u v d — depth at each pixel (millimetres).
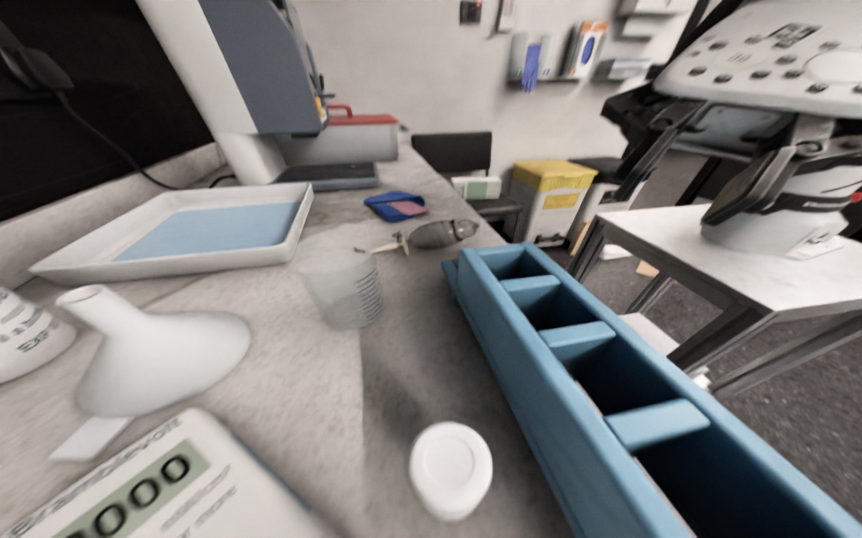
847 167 406
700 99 150
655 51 1400
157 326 162
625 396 121
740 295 423
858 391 952
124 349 152
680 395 96
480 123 1484
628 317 975
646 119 160
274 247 264
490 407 156
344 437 144
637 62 1326
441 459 81
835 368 1029
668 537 65
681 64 156
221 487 111
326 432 146
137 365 153
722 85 144
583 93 1478
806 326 1208
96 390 151
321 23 1088
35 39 324
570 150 1707
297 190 447
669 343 875
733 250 528
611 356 124
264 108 391
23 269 263
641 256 583
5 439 145
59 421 152
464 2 1120
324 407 157
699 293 483
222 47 339
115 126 407
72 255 271
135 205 400
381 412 155
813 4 149
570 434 91
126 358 151
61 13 360
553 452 106
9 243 257
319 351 191
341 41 1138
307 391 166
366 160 663
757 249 512
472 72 1308
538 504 120
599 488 81
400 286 252
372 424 149
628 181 145
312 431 146
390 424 149
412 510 119
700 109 160
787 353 655
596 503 84
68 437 145
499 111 1459
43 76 294
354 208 418
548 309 168
